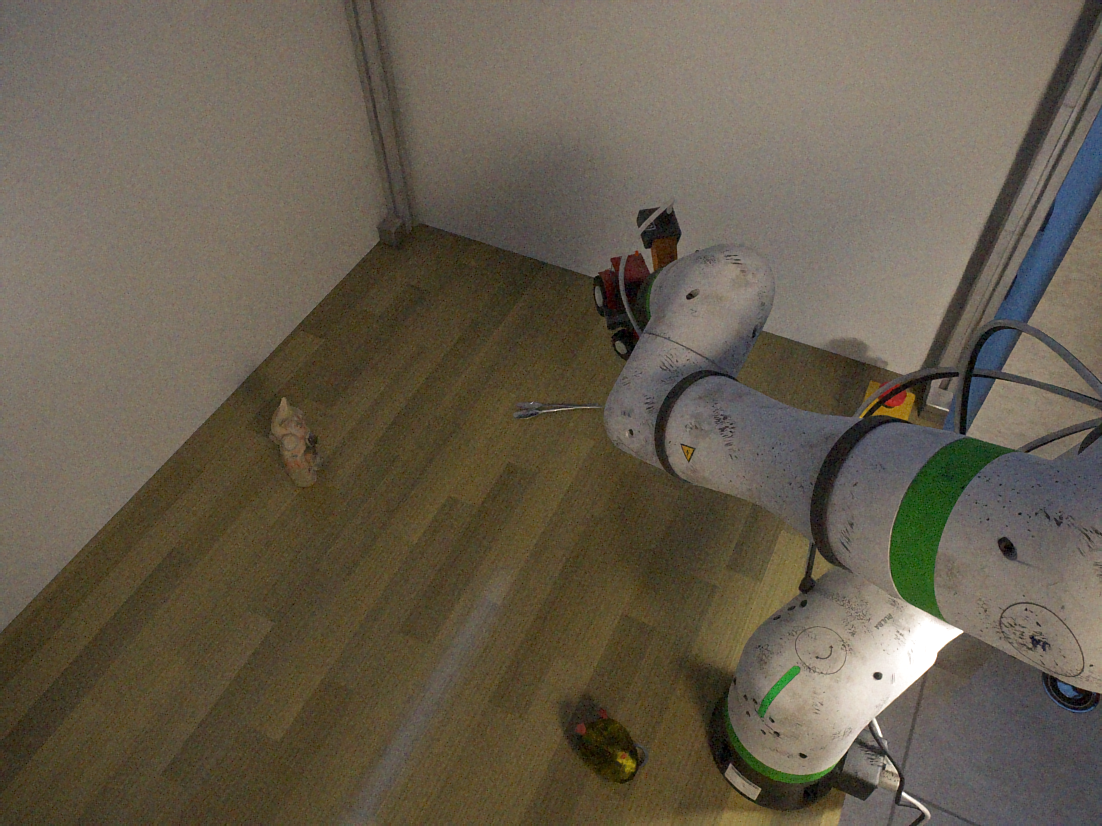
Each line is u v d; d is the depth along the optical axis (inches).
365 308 59.39
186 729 40.90
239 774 39.54
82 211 40.39
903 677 33.40
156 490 49.81
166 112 42.85
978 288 46.23
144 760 40.01
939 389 52.05
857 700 32.23
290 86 50.16
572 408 53.15
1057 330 45.28
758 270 32.56
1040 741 68.12
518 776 39.31
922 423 52.19
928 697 70.52
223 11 43.97
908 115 43.00
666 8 44.73
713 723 39.93
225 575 46.18
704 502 48.74
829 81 43.58
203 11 42.85
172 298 47.31
